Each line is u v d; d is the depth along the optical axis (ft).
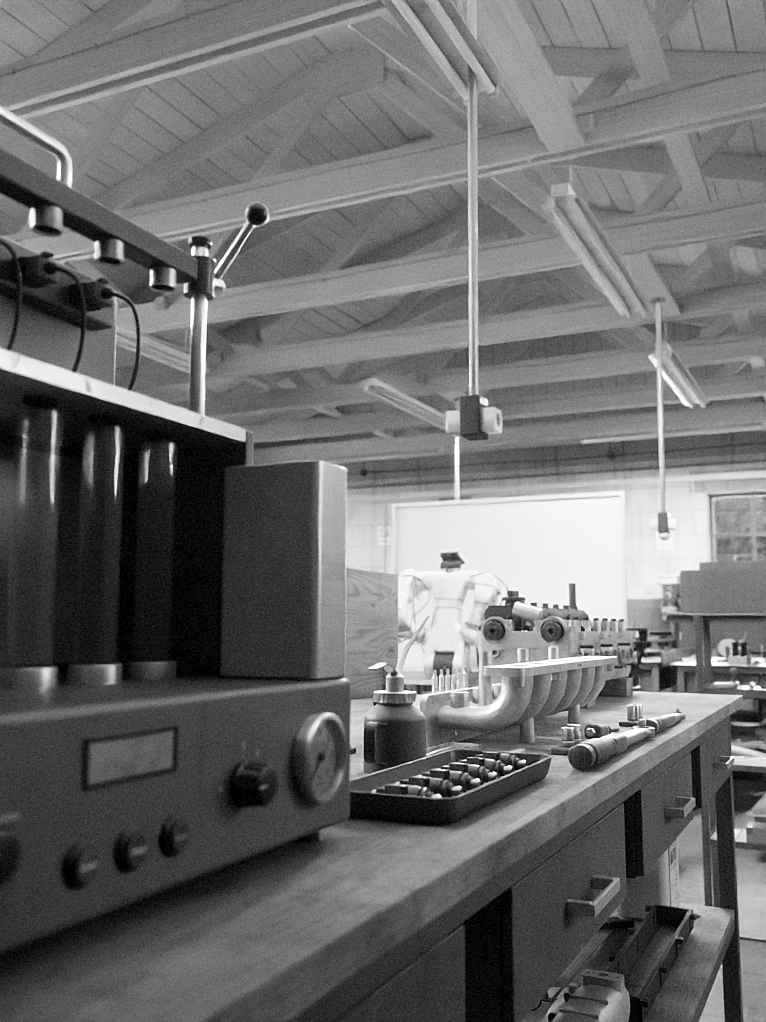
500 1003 2.989
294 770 2.399
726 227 15.859
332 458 32.106
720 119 12.421
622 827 4.416
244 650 2.654
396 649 9.710
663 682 19.905
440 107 21.548
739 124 16.045
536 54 10.942
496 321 21.616
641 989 6.078
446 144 13.818
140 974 1.612
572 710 5.638
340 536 2.707
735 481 31.550
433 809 2.787
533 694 4.771
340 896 2.069
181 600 2.943
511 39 10.664
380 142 22.966
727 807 8.068
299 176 14.854
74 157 17.073
